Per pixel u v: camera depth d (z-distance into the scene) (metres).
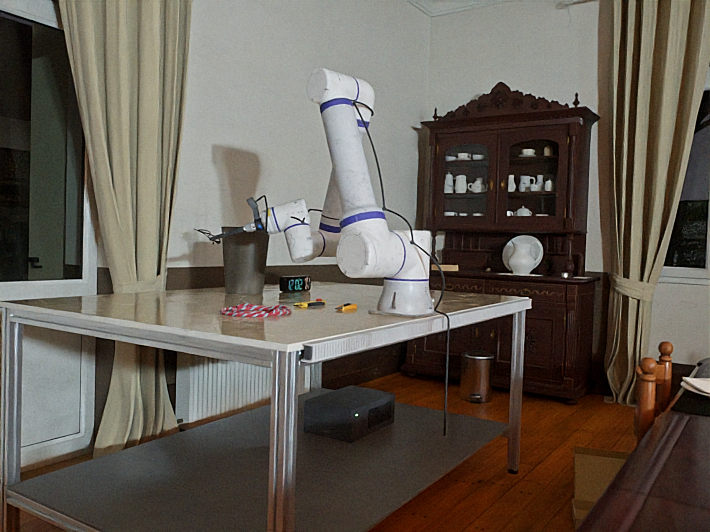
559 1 4.946
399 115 5.225
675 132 4.444
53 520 1.989
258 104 3.815
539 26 5.039
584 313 4.533
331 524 1.930
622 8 4.575
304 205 2.285
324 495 2.149
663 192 4.372
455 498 2.729
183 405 3.298
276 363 1.479
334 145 2.066
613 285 4.592
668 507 0.886
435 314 2.163
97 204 2.838
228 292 2.710
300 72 4.133
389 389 4.722
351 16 4.587
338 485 2.241
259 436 2.767
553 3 4.973
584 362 4.597
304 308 2.225
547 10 5.001
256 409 3.203
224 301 2.378
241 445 2.639
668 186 4.475
